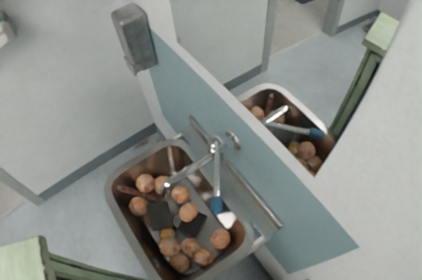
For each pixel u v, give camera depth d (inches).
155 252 32.58
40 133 52.74
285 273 40.81
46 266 15.89
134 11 29.89
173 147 37.34
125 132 71.14
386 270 15.16
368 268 17.33
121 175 35.38
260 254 49.39
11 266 15.53
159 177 37.85
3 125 44.31
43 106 48.81
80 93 53.12
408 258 12.51
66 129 57.22
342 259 20.64
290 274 38.43
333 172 16.06
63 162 63.64
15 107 43.99
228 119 26.60
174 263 31.46
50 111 50.88
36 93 45.60
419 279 12.15
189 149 36.59
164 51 32.30
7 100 41.63
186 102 36.18
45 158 58.53
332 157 15.40
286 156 20.47
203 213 37.23
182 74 31.20
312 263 27.49
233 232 33.80
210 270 28.19
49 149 57.61
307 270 30.36
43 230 63.59
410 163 10.05
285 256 35.28
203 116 33.06
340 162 14.93
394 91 9.20
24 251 16.27
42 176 61.68
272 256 41.97
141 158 36.19
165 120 58.07
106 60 51.58
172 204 38.12
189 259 33.87
